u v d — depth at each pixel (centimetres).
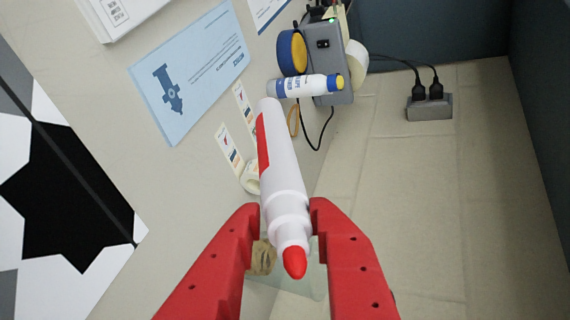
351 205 73.8
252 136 55.1
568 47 49.4
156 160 37.0
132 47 34.4
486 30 95.8
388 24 102.3
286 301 61.2
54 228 27.2
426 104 86.3
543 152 63.5
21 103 25.3
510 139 75.6
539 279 52.4
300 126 73.4
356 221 70.2
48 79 27.1
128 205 33.5
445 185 70.9
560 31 52.7
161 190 37.6
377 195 73.9
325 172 84.1
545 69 61.1
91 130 30.3
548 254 54.8
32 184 25.8
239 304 9.7
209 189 45.1
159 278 37.1
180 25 40.7
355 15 97.9
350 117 98.9
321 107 85.9
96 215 30.5
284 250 9.7
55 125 27.4
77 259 28.8
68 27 28.6
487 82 93.5
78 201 29.0
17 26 25.2
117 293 32.4
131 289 33.8
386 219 68.6
